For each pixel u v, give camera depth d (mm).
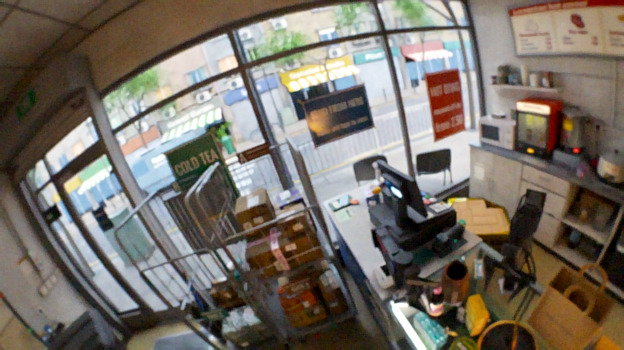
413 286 635
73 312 1224
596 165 992
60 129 1012
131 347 1708
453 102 2118
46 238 1198
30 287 801
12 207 817
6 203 743
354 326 1678
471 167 2264
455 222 1171
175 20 1164
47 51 666
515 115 1551
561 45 999
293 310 1511
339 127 1900
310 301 1529
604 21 516
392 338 1074
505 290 704
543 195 571
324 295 1511
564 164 1210
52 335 774
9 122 610
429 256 1059
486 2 1485
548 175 1302
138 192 1506
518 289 401
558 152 1281
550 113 1204
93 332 662
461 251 1009
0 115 584
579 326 311
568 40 912
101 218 1533
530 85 1472
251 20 1386
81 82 943
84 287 1503
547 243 1426
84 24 782
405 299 627
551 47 1102
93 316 816
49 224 1249
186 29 1220
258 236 1432
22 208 954
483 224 1637
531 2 1046
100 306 1633
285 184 1926
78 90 959
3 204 694
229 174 1785
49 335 772
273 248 1269
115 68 1130
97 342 614
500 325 594
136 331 1955
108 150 1225
